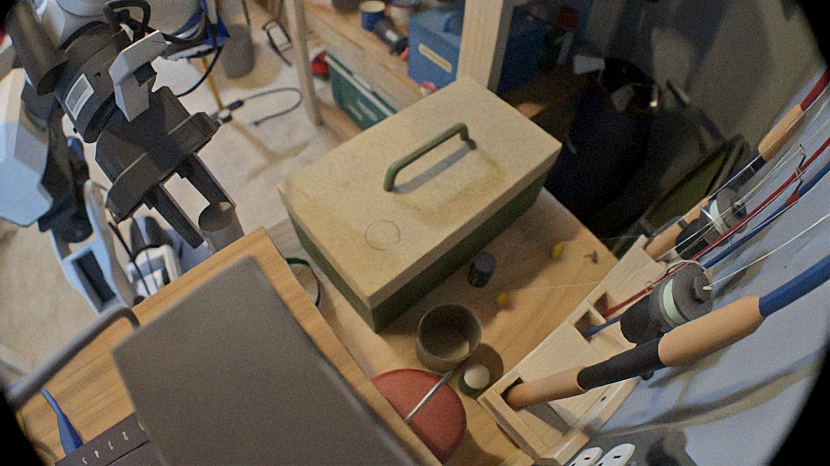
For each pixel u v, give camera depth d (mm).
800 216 239
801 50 517
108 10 190
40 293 1388
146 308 202
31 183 472
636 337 306
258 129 1981
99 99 230
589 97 978
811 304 140
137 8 288
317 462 88
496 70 787
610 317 499
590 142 1041
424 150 519
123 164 248
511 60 1005
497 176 545
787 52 563
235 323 109
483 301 615
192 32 444
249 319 110
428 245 486
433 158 560
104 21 254
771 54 614
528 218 700
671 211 899
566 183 1211
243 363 102
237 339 106
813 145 286
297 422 94
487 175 546
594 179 1126
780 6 511
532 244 671
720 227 289
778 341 158
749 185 577
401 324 593
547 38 1077
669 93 990
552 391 324
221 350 104
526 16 998
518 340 579
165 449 84
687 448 168
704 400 203
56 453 135
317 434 93
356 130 1769
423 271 526
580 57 889
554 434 389
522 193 607
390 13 1353
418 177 541
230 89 2172
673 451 85
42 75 192
